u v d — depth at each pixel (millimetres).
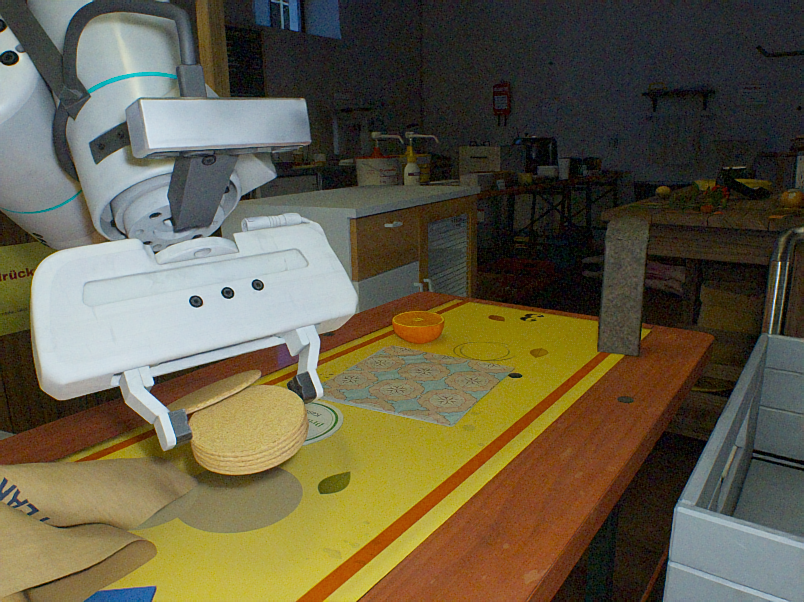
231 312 374
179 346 349
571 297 4134
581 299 4077
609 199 5566
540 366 734
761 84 4665
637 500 1788
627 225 758
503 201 5954
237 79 4566
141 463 469
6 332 1441
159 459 493
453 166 6466
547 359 757
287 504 461
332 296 416
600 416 598
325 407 627
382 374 713
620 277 753
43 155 421
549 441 551
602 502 465
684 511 259
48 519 402
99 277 343
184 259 372
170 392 679
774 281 738
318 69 5250
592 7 5286
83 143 374
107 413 627
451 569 387
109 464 444
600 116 5452
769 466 498
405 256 1677
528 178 3791
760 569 244
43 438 574
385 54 5936
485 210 6017
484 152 3957
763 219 1639
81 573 384
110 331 333
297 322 395
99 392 1654
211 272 382
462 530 427
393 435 568
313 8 5452
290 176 4374
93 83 374
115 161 361
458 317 948
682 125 4967
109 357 327
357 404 634
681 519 260
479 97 6114
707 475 287
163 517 447
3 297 1425
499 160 3906
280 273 404
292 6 5553
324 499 467
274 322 386
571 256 4528
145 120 280
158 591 371
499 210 5969
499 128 6061
